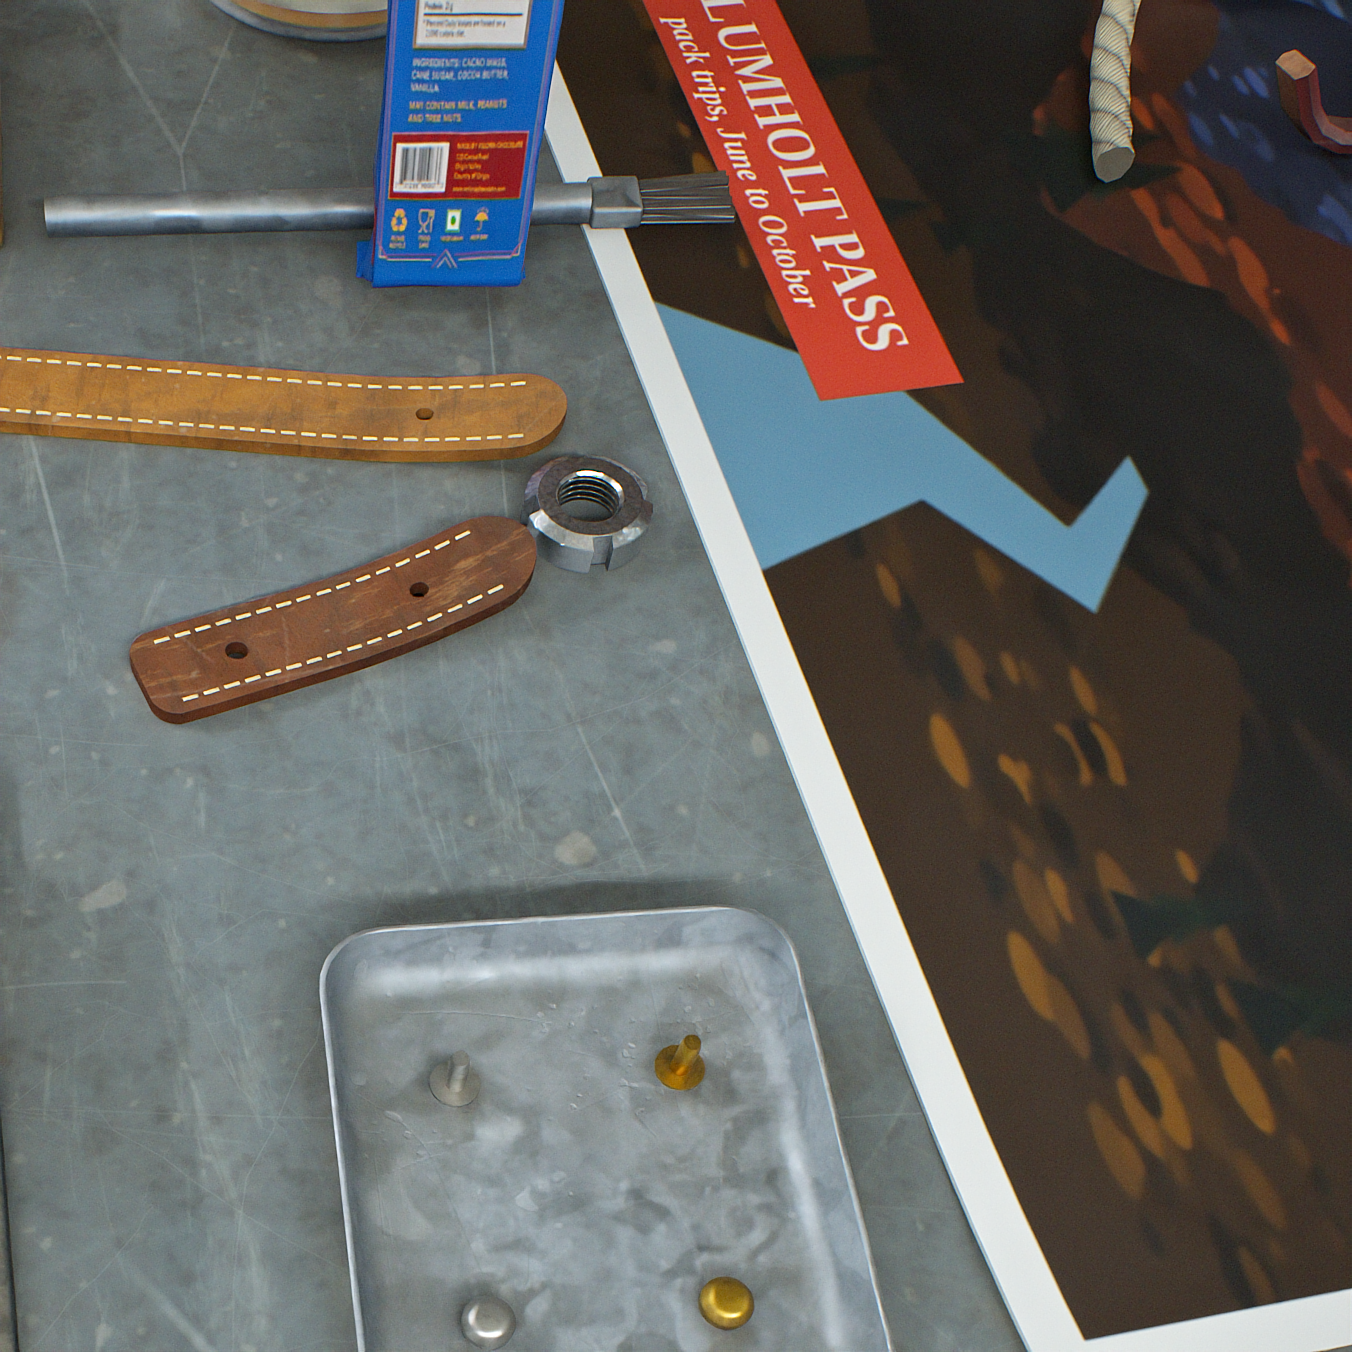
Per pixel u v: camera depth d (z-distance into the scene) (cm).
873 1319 25.0
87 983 28.4
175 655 30.9
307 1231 26.7
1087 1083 28.0
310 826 29.9
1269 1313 25.9
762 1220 26.7
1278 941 29.3
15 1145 27.1
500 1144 27.2
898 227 36.7
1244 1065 28.2
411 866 29.6
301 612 31.5
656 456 33.8
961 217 36.9
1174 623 32.2
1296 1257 26.5
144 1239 26.5
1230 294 36.1
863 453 33.8
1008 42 39.5
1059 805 30.4
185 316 35.1
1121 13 38.0
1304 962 29.1
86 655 31.3
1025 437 34.2
